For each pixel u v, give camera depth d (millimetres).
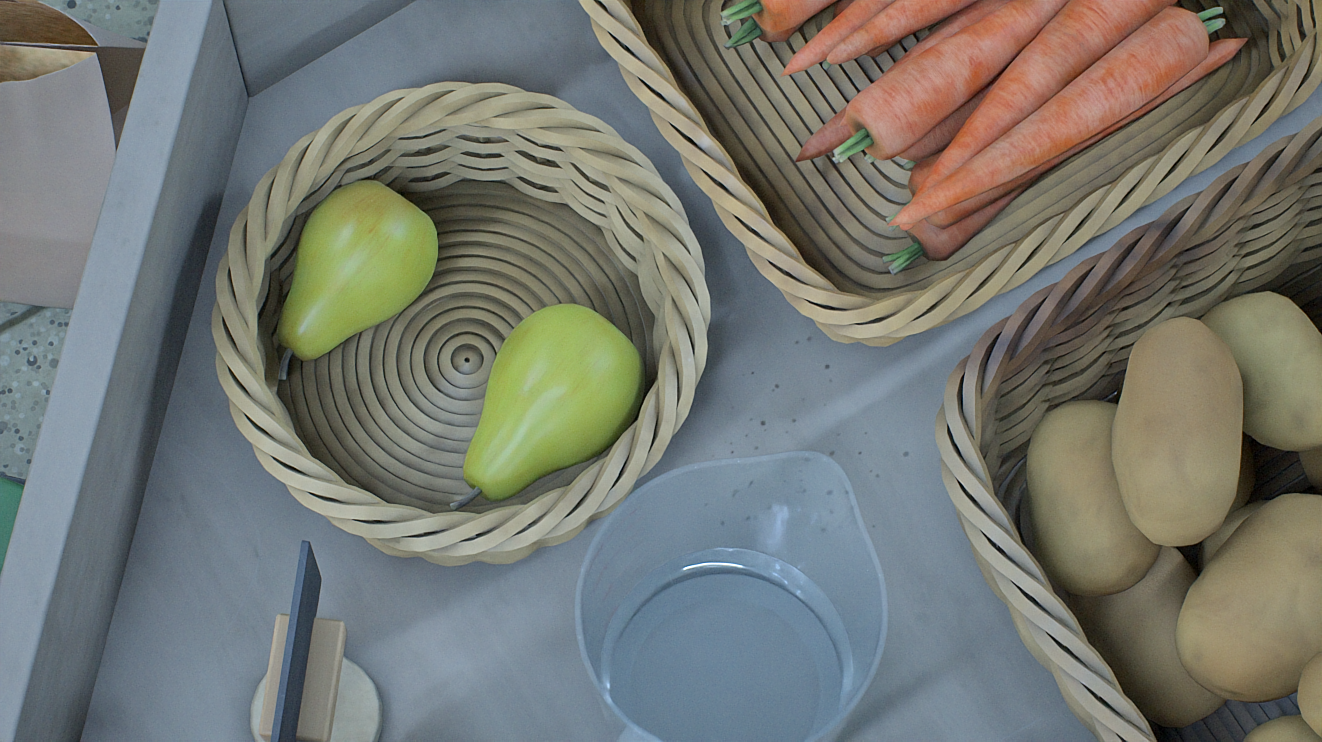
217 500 1618
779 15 1622
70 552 1490
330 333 1590
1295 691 1510
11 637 1466
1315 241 1636
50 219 2322
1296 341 1538
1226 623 1495
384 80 1677
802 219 1652
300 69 1678
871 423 1630
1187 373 1480
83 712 1581
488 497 1570
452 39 1683
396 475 1617
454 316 1636
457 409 1625
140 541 1612
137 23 2474
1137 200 1586
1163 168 1588
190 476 1621
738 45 1660
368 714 1581
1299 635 1496
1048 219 1586
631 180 1587
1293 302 1642
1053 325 1529
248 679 1594
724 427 1629
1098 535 1515
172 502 1617
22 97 2215
